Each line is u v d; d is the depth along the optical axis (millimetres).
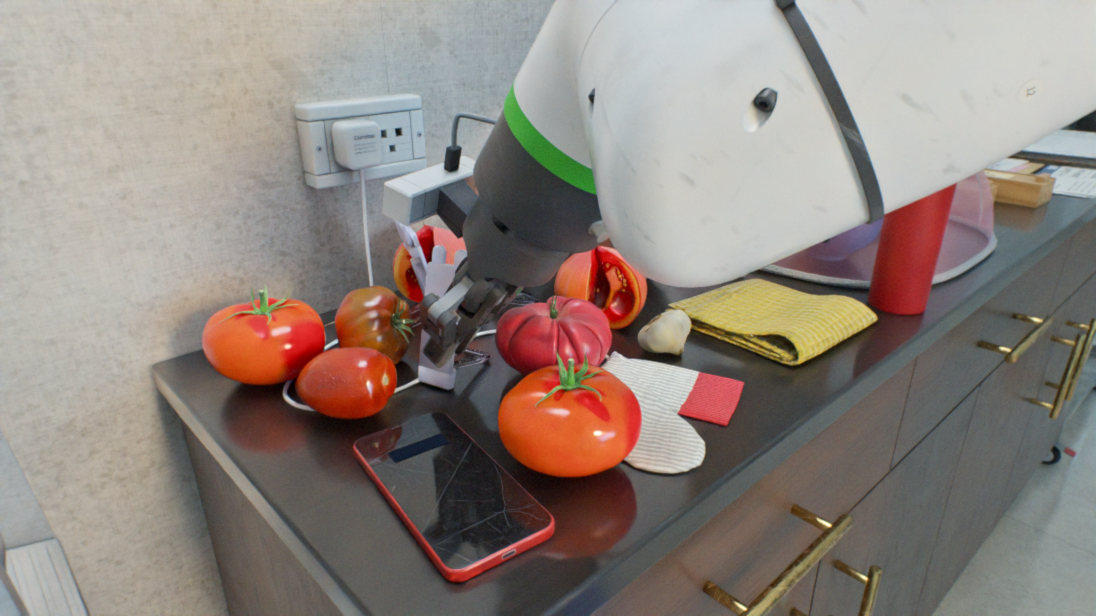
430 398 559
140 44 547
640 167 249
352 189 706
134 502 651
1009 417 1187
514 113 397
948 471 986
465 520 413
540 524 409
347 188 702
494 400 555
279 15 610
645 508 436
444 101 749
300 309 575
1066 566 1532
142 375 622
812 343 607
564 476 444
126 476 639
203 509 693
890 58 218
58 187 538
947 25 212
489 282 477
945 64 215
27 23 498
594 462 432
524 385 452
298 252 687
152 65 556
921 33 214
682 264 263
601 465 436
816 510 645
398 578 384
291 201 666
